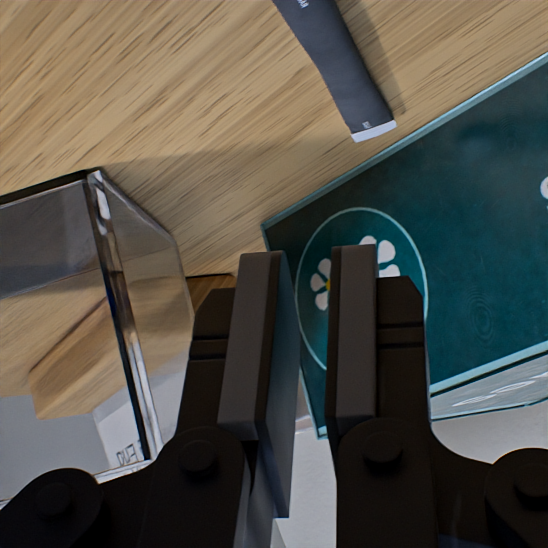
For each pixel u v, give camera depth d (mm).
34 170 268
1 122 239
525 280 284
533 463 132
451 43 260
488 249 292
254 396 150
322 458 624
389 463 136
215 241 362
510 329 288
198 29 222
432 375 307
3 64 215
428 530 129
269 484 156
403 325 162
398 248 315
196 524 135
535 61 282
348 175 329
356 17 234
